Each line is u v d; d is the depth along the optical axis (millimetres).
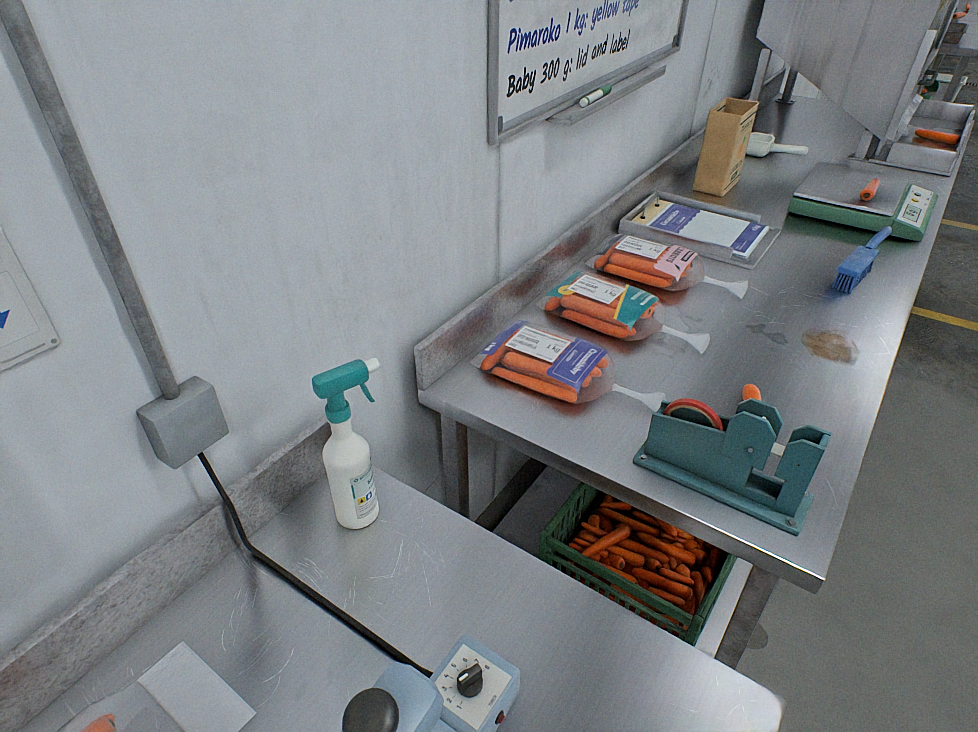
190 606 878
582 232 1599
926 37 1930
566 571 1564
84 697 785
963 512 2147
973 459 2337
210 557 913
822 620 1839
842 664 1739
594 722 760
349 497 932
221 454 925
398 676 590
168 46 666
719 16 2001
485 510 1844
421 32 958
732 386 1249
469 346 1323
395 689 582
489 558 937
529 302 1489
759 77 2247
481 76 1115
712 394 1230
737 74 2385
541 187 1438
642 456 1076
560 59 1301
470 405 1204
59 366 689
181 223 746
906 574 1959
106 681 800
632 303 1375
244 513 939
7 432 670
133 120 663
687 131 2144
